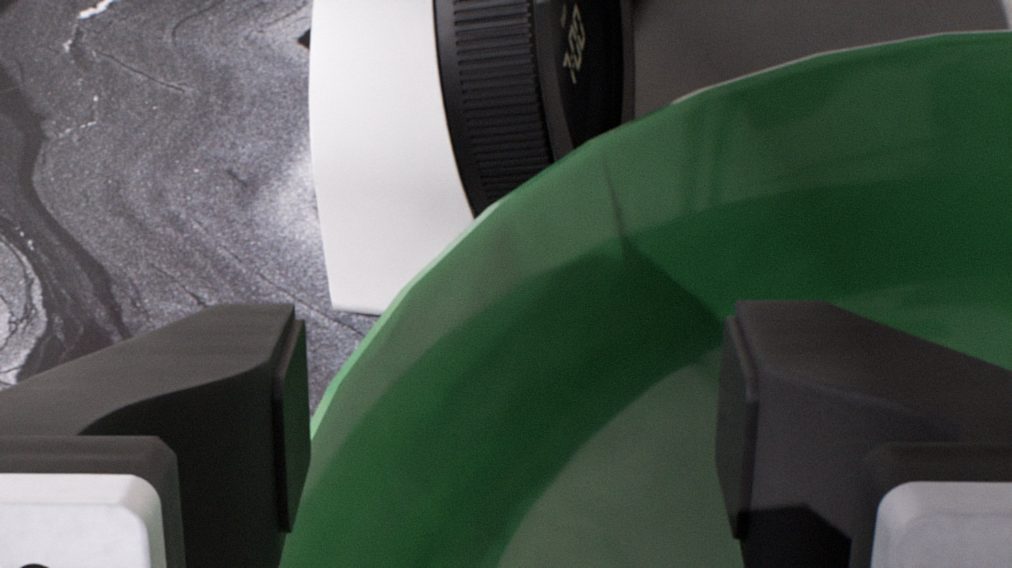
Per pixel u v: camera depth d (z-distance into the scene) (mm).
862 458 135
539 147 289
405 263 322
